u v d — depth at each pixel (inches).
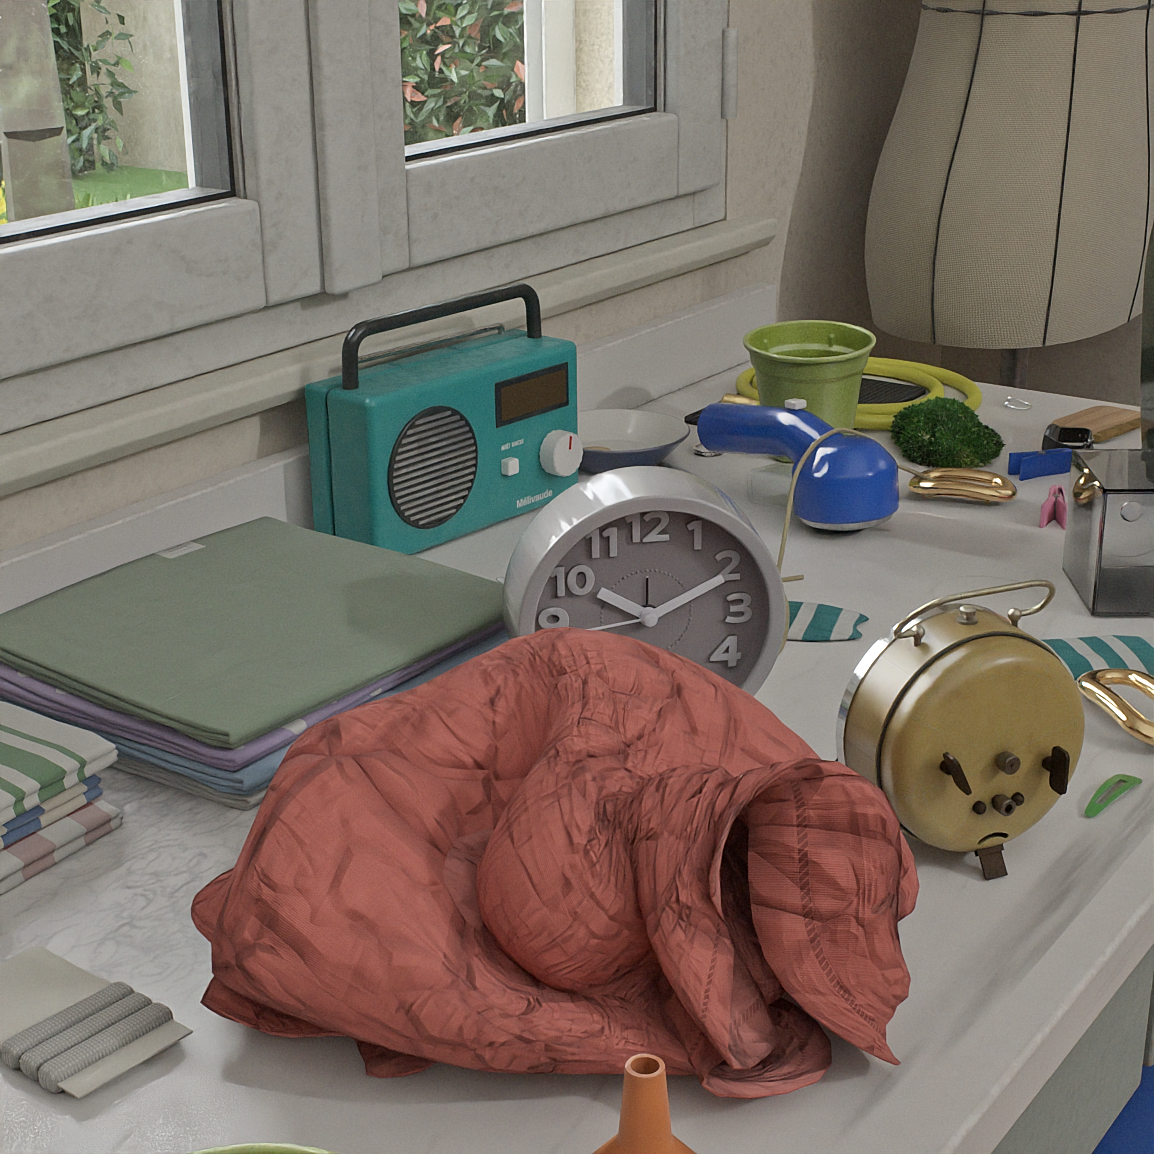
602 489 35.26
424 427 45.60
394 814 26.96
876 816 25.63
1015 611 31.61
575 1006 25.92
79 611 38.76
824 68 66.42
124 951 29.94
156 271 41.96
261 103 43.57
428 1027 24.95
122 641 37.28
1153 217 65.01
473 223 50.85
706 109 59.29
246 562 41.15
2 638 37.64
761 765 28.45
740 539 35.21
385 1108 26.09
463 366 46.95
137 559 41.45
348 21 44.64
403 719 27.99
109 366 42.32
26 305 39.22
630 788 26.99
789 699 38.59
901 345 76.07
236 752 33.75
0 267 38.48
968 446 52.64
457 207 50.16
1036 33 59.91
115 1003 27.83
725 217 63.00
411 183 48.48
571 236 55.90
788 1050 26.55
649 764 27.56
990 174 60.59
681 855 25.04
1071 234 61.32
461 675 28.84
